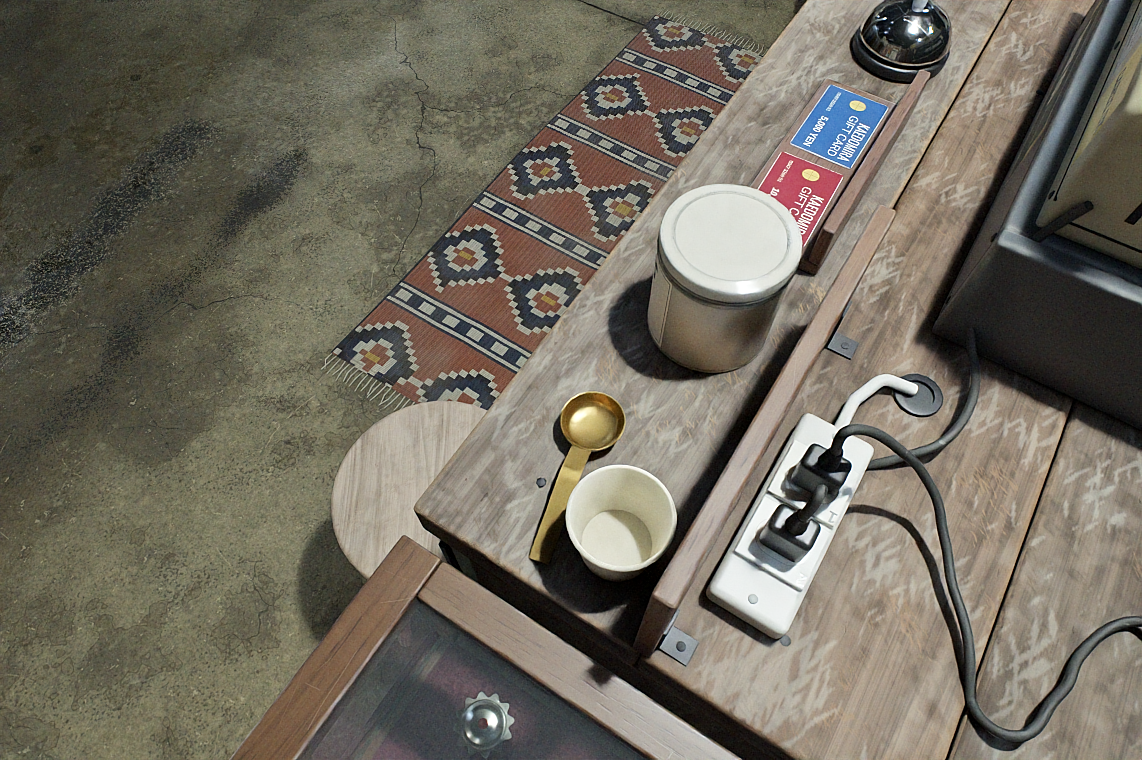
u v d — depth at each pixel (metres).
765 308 0.478
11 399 1.572
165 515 1.448
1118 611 0.455
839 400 0.526
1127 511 0.486
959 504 0.489
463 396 1.567
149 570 1.396
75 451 1.514
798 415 0.520
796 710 0.429
